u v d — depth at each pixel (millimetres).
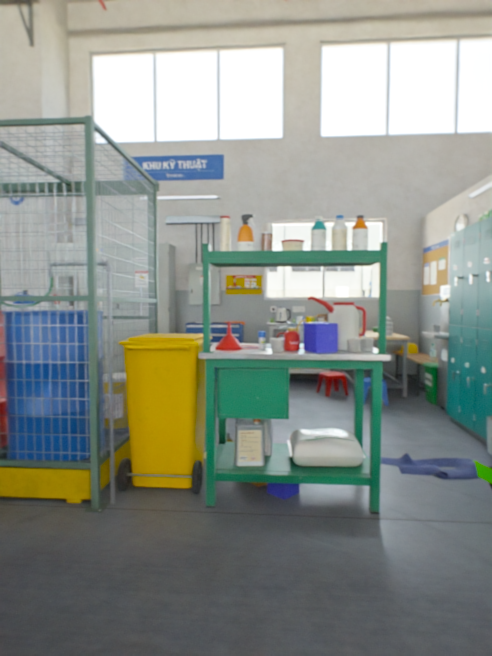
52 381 2441
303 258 2238
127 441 2819
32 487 2430
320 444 2448
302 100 6382
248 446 2461
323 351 2340
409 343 6177
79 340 2516
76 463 2355
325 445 2443
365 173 6369
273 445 2823
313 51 6333
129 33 6524
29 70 5862
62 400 2468
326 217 6446
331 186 6416
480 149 6228
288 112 6407
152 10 6479
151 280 3469
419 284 6394
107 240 6720
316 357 2259
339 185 6407
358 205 6401
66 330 2462
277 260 2249
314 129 6391
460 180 6272
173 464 2597
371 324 6479
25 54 5855
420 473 2864
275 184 6477
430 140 6274
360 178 6378
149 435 2591
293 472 2369
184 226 6616
